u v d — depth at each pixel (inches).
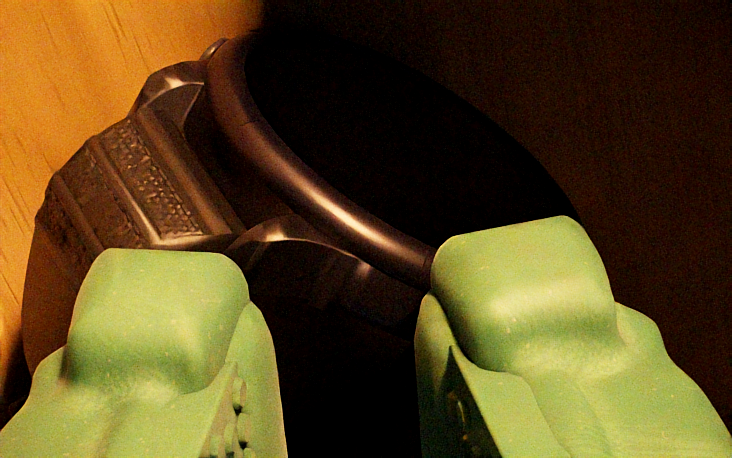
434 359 7.10
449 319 7.05
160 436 6.69
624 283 11.58
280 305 9.80
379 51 9.23
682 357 12.46
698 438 6.56
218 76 7.90
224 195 7.76
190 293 6.94
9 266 8.55
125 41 8.25
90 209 7.56
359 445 9.87
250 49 8.18
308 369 10.21
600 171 10.82
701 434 6.57
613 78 10.43
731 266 12.22
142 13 8.22
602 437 6.54
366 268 7.46
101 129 8.44
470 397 6.82
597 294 6.87
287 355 10.04
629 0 10.15
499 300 6.82
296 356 10.09
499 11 9.59
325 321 10.08
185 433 6.70
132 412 6.80
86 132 8.40
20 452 6.74
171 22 8.35
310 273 7.45
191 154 7.76
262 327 7.19
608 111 10.56
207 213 7.45
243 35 8.31
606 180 10.90
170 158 7.66
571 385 6.79
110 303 6.93
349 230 7.42
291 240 7.33
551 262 6.93
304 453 10.01
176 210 7.45
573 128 10.46
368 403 9.93
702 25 10.66
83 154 7.71
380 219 7.49
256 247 7.32
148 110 7.87
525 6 9.68
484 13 9.53
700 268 12.01
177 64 8.04
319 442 10.00
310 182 7.47
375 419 9.87
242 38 8.25
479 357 6.87
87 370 6.93
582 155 10.64
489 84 9.84
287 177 7.48
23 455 6.72
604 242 11.22
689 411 6.67
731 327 12.64
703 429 6.59
